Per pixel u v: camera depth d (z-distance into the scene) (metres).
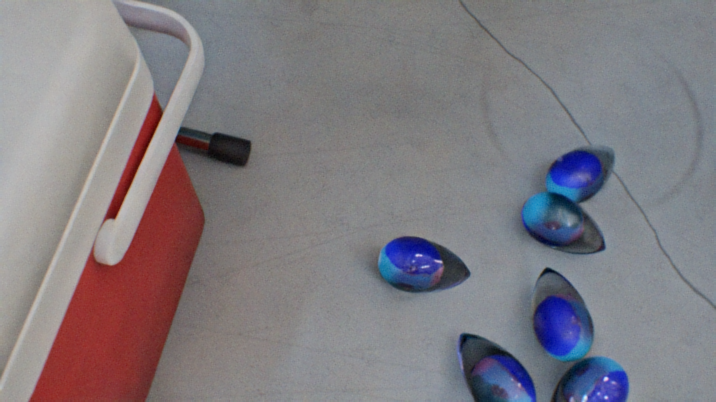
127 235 0.357
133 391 0.494
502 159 0.671
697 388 0.589
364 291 0.600
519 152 0.676
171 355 0.561
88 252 0.336
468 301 0.604
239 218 0.618
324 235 0.619
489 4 0.755
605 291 0.620
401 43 0.721
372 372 0.570
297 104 0.676
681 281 0.632
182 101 0.402
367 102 0.685
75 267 0.324
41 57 0.286
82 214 0.318
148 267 0.456
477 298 0.606
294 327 0.580
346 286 0.600
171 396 0.547
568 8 0.763
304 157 0.652
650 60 0.742
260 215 0.622
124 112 0.342
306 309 0.588
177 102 0.397
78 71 0.291
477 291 0.609
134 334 0.460
